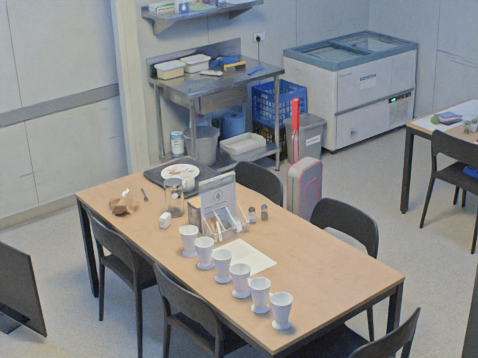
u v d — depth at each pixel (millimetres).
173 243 3439
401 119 6466
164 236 3504
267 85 6097
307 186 4055
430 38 6201
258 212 3697
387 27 6588
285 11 6070
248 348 3799
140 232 3548
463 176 4623
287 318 2789
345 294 2995
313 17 6298
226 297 3011
